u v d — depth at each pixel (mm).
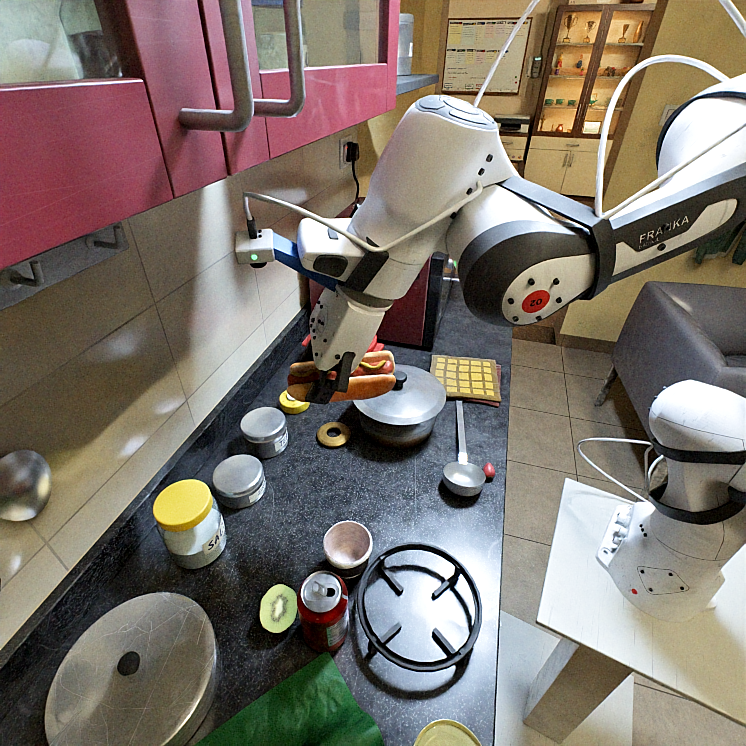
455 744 428
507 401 1006
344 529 679
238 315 906
